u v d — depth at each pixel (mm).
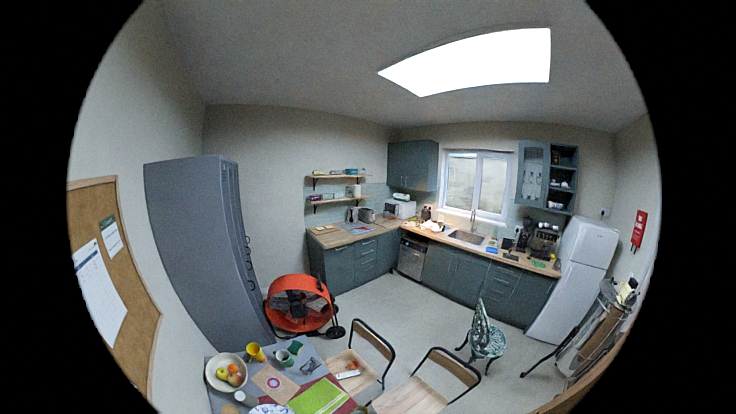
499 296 1264
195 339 368
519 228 1491
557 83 421
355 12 443
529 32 220
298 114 1812
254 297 963
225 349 558
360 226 2287
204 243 543
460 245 1669
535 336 729
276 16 387
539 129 1149
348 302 1916
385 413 377
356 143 2426
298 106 1736
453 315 1558
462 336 1211
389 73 999
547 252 1050
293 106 1717
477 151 2004
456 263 1745
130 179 196
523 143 1184
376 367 995
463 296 1641
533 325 807
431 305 1800
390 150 2780
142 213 278
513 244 1435
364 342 1299
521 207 1486
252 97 1264
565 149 859
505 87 825
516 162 1489
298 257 2130
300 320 1420
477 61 632
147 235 296
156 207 356
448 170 2456
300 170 1978
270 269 1884
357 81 1204
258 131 1561
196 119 905
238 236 991
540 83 545
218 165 556
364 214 2428
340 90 1383
